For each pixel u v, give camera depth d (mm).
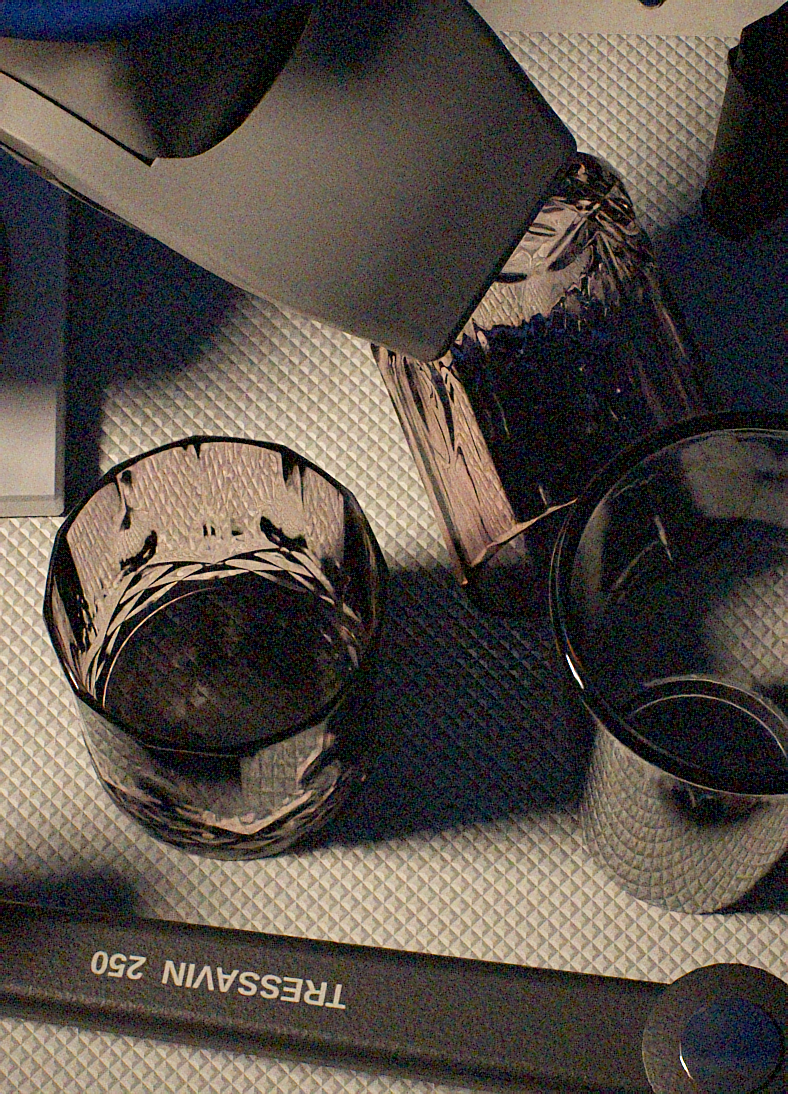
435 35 661
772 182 838
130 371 843
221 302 851
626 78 879
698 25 887
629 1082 723
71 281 854
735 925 785
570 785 799
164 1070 770
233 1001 741
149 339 847
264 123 655
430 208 671
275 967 743
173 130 652
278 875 790
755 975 726
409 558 823
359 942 783
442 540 825
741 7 889
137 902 787
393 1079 770
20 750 802
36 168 684
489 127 673
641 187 865
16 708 806
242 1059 772
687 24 887
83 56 631
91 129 650
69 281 854
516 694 808
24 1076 770
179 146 655
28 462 818
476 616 817
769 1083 716
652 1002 729
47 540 824
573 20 887
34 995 748
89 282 853
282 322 849
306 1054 739
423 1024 733
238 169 655
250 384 842
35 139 651
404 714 806
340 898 787
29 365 829
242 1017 739
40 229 844
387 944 783
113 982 746
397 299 674
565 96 876
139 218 654
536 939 783
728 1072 716
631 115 874
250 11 632
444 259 677
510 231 684
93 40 612
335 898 787
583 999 731
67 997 747
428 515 827
